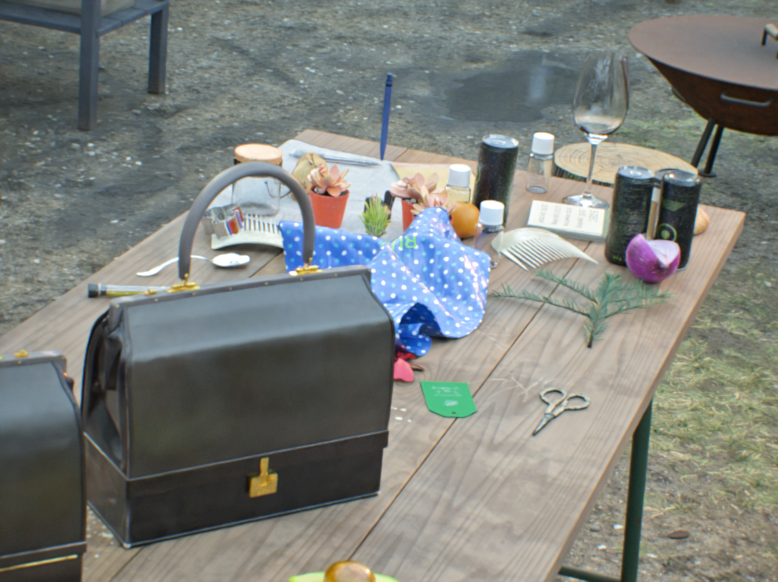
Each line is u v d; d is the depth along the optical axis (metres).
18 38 6.102
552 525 1.820
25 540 1.537
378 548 1.747
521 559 1.753
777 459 3.721
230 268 2.366
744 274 4.684
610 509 3.460
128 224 4.607
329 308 1.757
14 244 4.413
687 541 3.374
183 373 1.670
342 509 1.810
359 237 2.289
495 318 2.294
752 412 3.918
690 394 3.974
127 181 4.902
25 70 5.768
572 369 2.172
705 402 3.943
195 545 1.721
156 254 2.387
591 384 2.138
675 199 2.467
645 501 3.503
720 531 3.421
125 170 4.982
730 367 4.129
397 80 6.057
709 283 2.507
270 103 5.683
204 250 2.416
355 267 1.792
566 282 2.393
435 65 6.274
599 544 3.334
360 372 1.773
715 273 2.551
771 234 4.987
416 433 1.979
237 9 6.739
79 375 2.034
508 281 2.414
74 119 5.354
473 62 6.356
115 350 1.665
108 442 1.710
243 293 1.725
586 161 4.312
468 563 1.737
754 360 4.178
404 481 1.876
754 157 5.629
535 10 7.162
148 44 6.183
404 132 5.534
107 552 1.695
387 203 2.576
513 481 1.898
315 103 5.728
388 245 2.277
